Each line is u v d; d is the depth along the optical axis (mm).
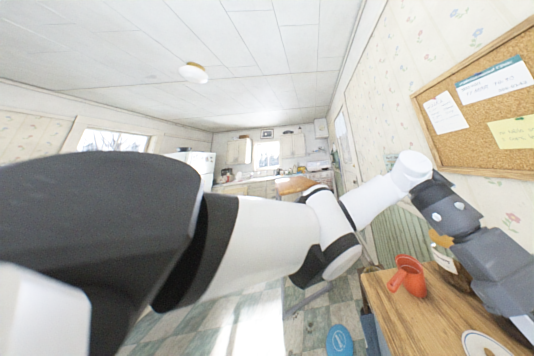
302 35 1214
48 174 69
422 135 597
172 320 1043
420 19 549
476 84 384
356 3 1007
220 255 107
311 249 172
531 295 149
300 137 3722
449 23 444
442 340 292
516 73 309
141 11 900
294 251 157
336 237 187
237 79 1701
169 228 76
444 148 497
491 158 369
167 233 73
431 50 515
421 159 278
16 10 821
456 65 424
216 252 106
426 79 549
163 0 858
